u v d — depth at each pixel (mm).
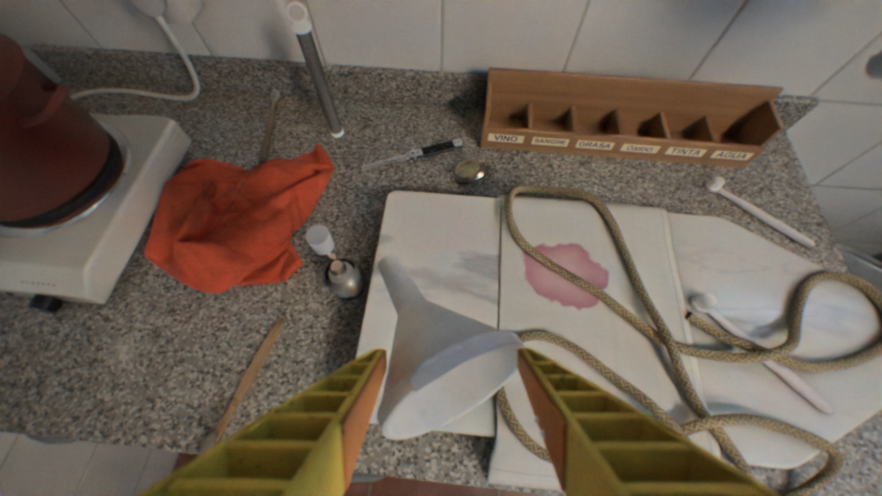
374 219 540
